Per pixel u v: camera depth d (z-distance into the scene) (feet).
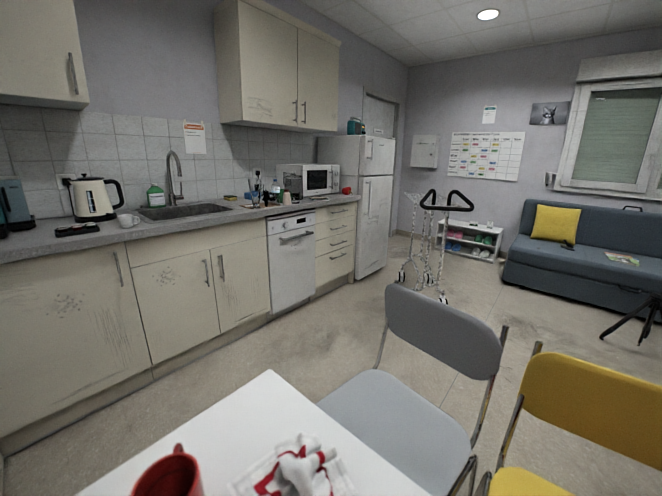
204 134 6.208
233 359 5.431
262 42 5.746
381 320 6.987
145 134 5.301
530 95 9.908
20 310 3.105
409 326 3.148
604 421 1.937
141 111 5.178
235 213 5.157
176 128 5.724
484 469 3.510
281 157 8.074
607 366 5.396
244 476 1.385
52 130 4.244
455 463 2.318
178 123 5.733
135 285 4.075
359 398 2.997
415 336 3.124
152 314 4.350
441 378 5.107
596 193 9.176
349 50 9.371
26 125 4.001
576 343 6.133
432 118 12.470
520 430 4.057
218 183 6.730
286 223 6.099
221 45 5.789
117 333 3.992
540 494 2.072
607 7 6.807
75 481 3.153
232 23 5.388
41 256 3.173
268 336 6.205
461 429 2.640
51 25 3.345
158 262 4.279
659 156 7.988
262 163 7.608
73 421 3.882
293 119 6.845
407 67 12.596
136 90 5.039
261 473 1.404
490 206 11.645
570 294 7.914
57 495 2.995
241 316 5.778
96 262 3.632
